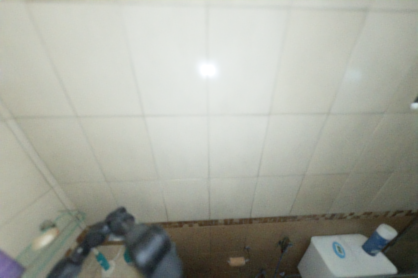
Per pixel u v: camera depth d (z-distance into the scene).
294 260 1.122
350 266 0.808
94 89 0.475
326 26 0.430
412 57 0.483
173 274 0.418
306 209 0.833
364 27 0.436
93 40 0.415
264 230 0.910
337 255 0.848
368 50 0.466
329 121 0.578
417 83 0.525
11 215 0.492
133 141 0.571
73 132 0.540
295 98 0.526
